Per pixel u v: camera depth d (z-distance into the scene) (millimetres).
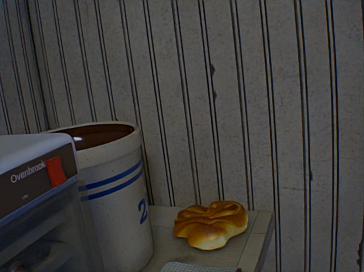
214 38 787
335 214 793
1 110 866
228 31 772
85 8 883
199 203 916
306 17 705
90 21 888
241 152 837
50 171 329
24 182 304
